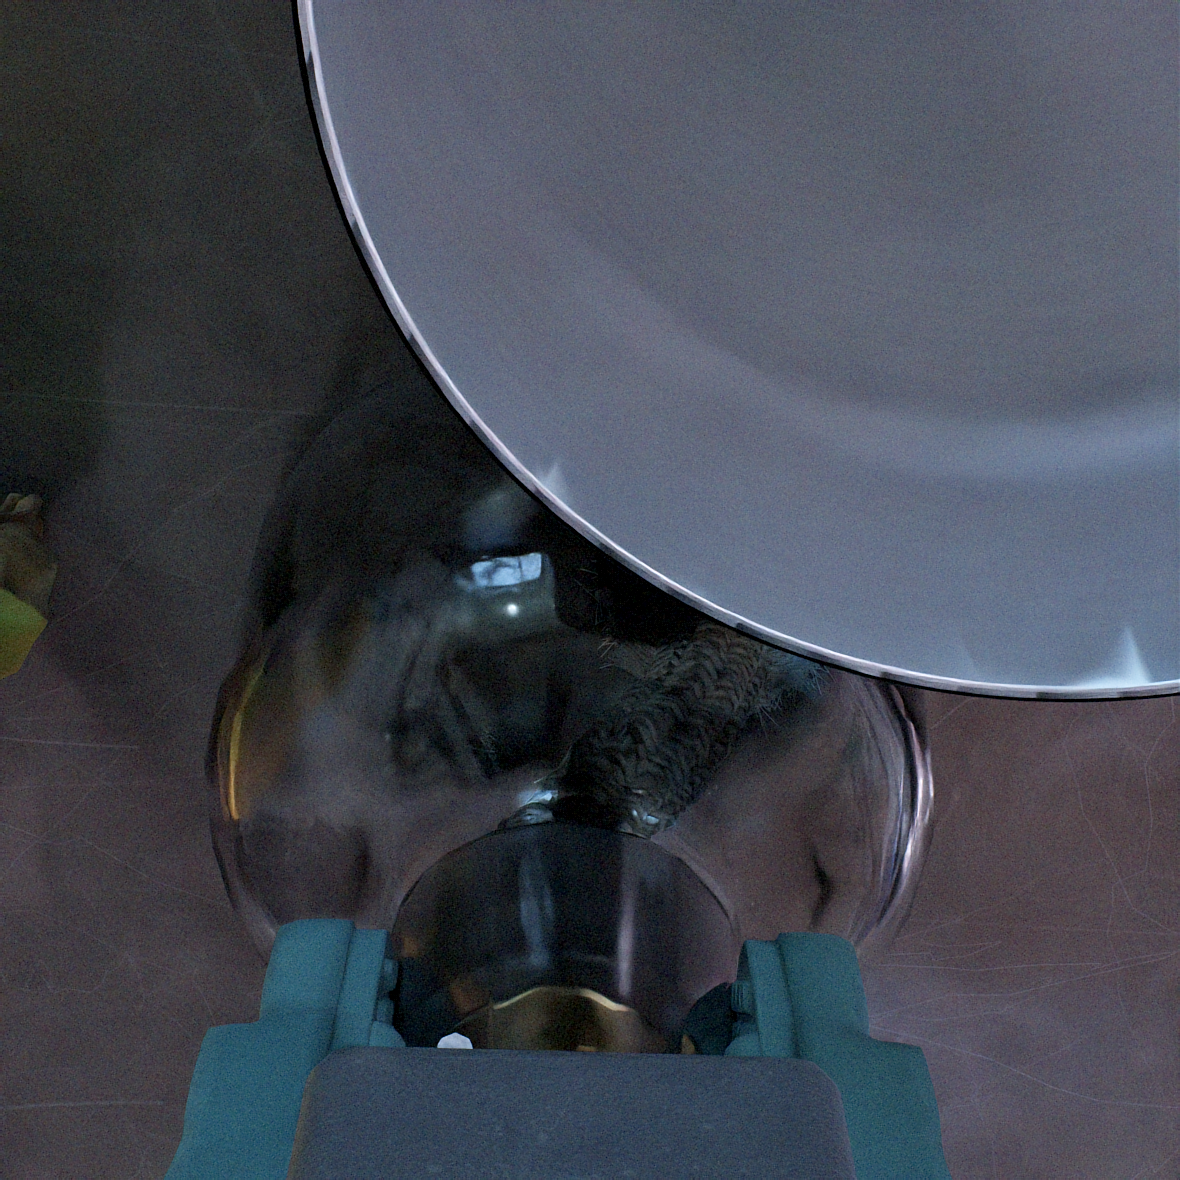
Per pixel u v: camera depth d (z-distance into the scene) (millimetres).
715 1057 153
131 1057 361
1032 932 347
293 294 299
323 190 292
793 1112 147
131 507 314
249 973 353
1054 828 338
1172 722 329
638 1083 150
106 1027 358
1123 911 345
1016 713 328
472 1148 142
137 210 294
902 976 351
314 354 303
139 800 337
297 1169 141
